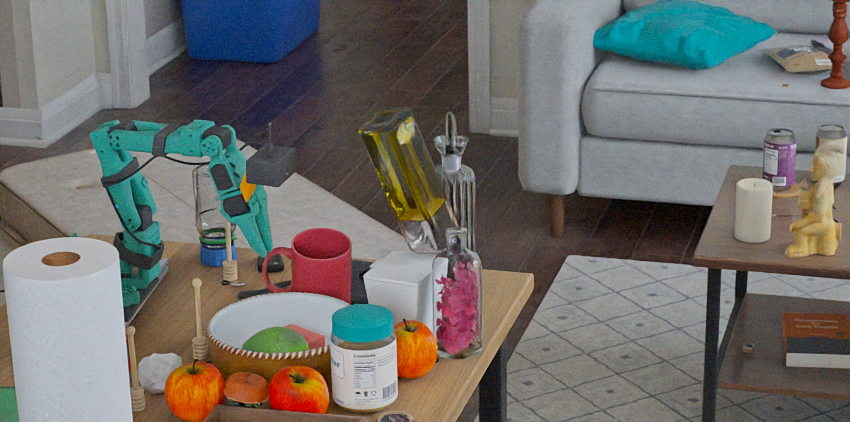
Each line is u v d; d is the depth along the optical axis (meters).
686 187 4.759
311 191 4.633
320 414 2.253
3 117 5.758
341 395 2.327
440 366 2.453
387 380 2.322
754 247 3.687
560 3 4.781
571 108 4.754
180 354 2.503
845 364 3.814
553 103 4.750
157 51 6.513
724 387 3.773
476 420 3.974
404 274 2.484
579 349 4.292
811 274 3.600
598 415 3.982
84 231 4.402
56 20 5.792
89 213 4.515
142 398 2.349
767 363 3.849
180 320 2.607
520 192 5.279
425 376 2.426
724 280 4.647
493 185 5.337
